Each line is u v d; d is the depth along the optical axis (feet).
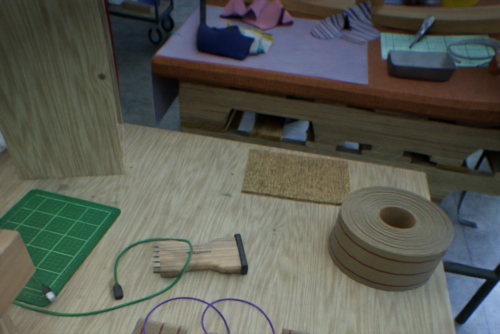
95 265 2.472
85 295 2.317
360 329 2.290
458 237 6.850
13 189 2.898
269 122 3.923
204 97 3.621
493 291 6.081
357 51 3.739
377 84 3.286
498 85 3.359
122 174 3.092
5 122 2.646
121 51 11.137
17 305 2.240
